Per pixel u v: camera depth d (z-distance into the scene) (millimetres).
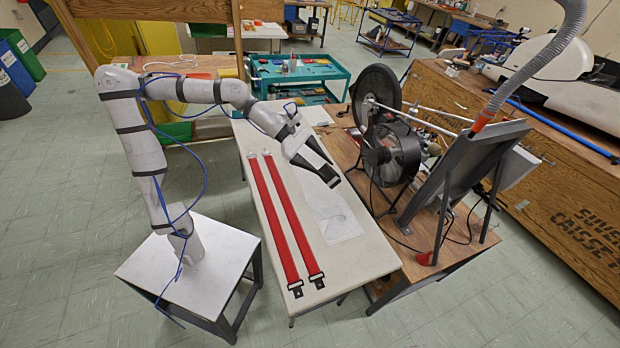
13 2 2995
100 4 1114
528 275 1776
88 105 2566
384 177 1104
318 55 2248
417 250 1102
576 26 559
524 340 1452
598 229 1565
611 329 1568
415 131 1098
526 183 1891
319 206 1071
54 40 3609
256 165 1206
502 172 1039
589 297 1712
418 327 1427
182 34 3058
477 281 1689
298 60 2172
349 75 1992
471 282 1677
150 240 973
